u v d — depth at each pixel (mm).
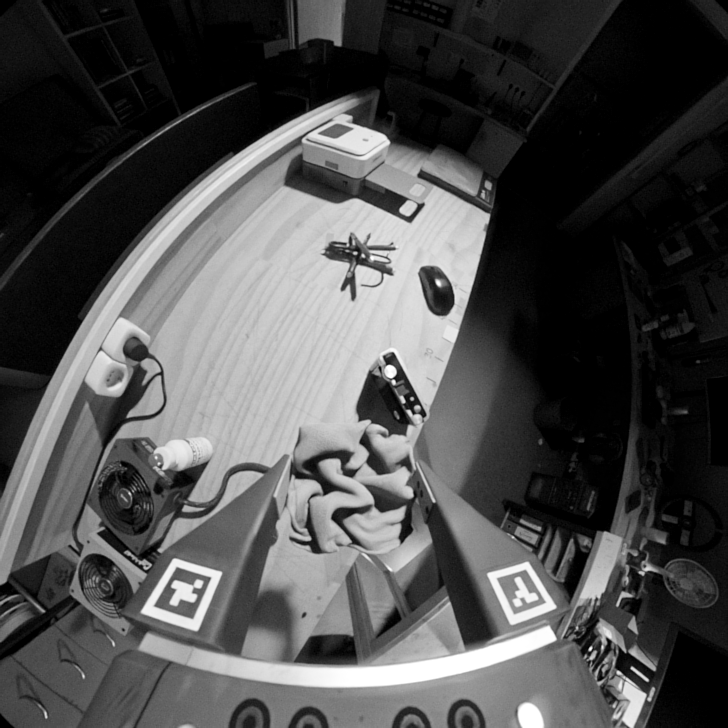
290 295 450
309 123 405
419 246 531
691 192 723
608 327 1360
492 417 1382
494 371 1457
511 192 2101
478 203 607
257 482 96
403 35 1041
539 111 1084
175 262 346
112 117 965
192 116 292
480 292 1587
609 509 1006
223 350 404
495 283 1640
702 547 391
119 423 324
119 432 325
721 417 498
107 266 320
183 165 357
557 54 763
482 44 873
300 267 467
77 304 286
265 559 71
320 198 523
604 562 530
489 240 1759
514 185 2176
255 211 486
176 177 362
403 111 1747
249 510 78
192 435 359
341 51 501
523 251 1828
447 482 1247
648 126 915
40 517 178
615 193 1368
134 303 295
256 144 347
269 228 479
